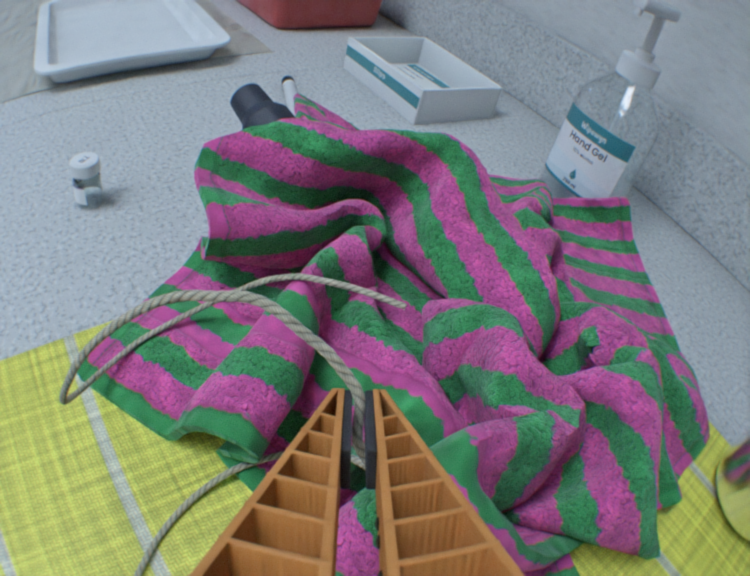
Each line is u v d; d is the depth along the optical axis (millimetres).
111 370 217
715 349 321
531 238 270
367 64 476
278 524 74
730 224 386
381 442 100
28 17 536
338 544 156
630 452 184
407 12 641
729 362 315
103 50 454
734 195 375
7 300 236
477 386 209
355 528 155
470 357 215
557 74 492
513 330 197
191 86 429
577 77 473
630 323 245
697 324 336
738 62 338
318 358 240
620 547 179
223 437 179
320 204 287
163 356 226
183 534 180
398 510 83
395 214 298
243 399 187
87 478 185
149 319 240
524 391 186
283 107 295
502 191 370
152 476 194
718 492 225
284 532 74
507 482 171
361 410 121
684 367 269
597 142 351
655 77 313
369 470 99
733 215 381
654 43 303
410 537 74
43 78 407
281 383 197
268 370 197
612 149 344
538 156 457
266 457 201
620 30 427
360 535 154
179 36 500
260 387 192
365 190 301
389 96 462
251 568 66
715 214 397
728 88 357
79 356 136
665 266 378
